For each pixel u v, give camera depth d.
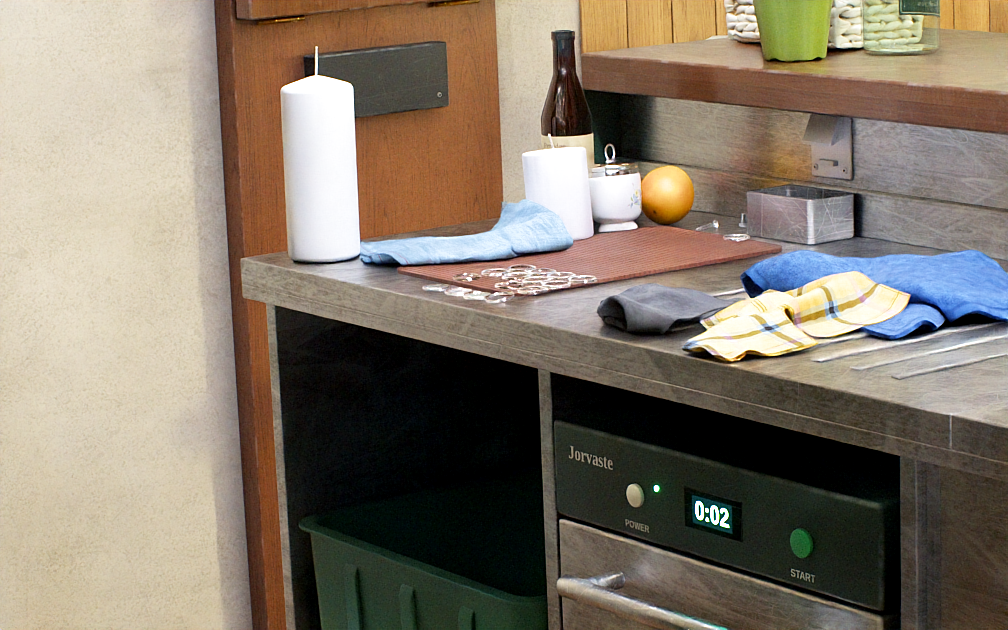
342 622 2.984
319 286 2.851
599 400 2.630
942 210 2.836
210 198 3.961
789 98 2.935
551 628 2.650
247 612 4.097
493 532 3.176
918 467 2.195
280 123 3.958
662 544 2.478
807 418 2.248
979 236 2.797
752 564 2.374
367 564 2.915
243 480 4.055
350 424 3.075
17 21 3.731
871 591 2.251
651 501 2.480
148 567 3.980
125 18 3.835
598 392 2.628
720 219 3.106
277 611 4.070
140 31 3.852
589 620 2.587
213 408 4.013
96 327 3.875
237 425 4.042
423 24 4.088
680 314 2.481
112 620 3.954
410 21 4.073
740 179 3.096
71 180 3.818
